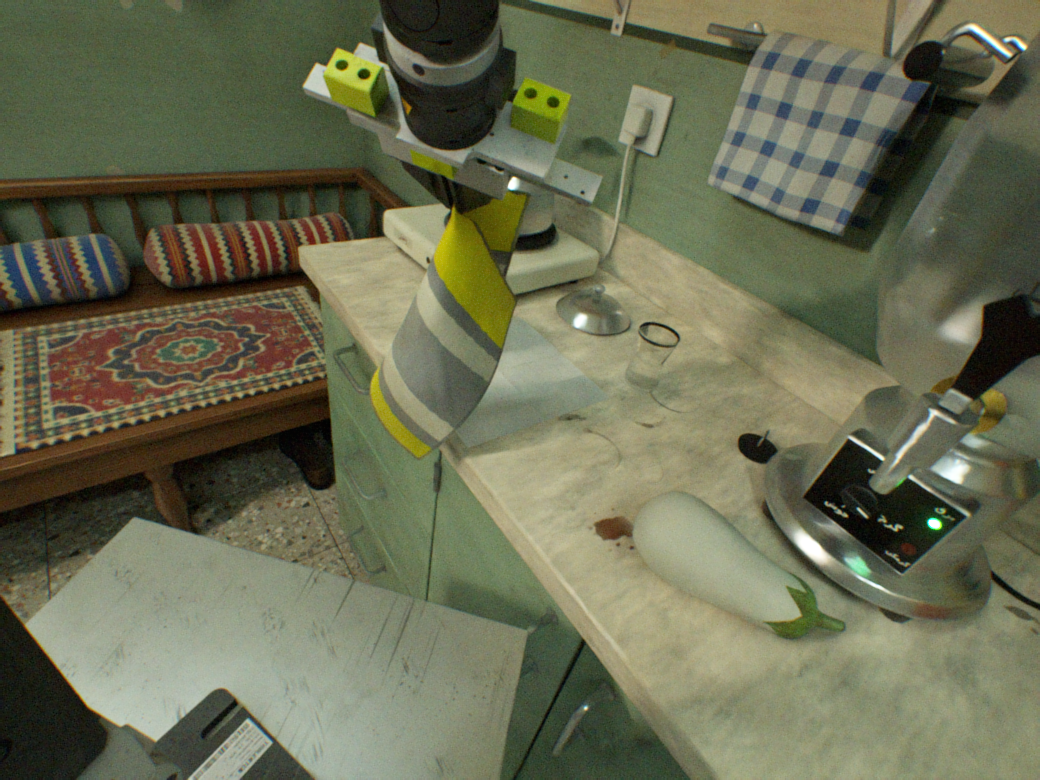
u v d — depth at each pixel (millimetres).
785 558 500
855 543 469
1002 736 398
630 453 583
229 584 414
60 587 1198
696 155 771
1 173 1265
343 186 1714
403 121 315
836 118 551
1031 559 549
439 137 301
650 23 775
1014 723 407
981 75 403
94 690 345
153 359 1216
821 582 484
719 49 703
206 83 1387
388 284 797
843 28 586
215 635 383
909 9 533
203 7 1296
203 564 423
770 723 379
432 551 785
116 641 370
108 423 1047
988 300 322
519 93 299
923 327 361
